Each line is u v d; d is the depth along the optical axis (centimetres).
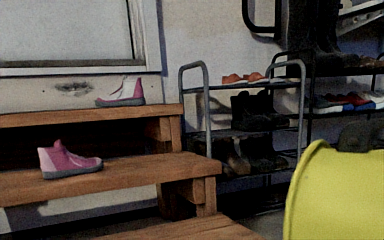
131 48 142.8
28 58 129.2
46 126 127.9
